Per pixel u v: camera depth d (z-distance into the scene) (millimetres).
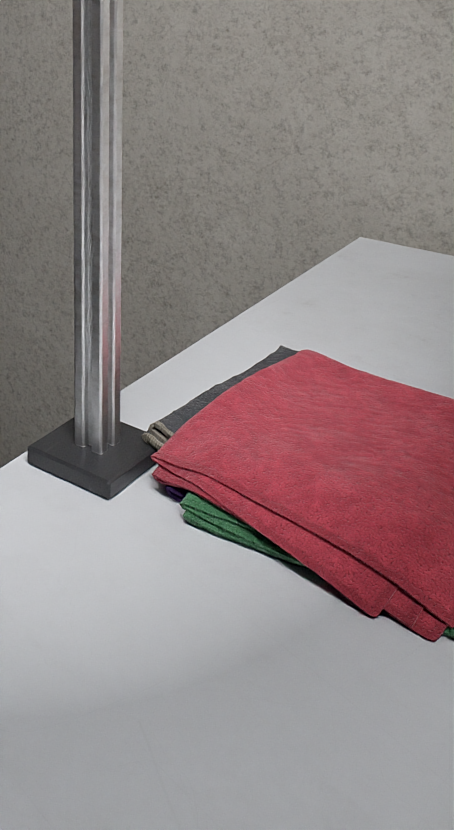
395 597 446
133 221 1195
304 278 852
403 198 967
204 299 1148
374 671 416
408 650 427
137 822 350
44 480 560
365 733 385
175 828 347
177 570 482
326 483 495
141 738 385
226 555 492
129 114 1168
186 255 1153
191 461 531
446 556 453
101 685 411
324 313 779
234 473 514
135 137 1169
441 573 447
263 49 1036
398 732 385
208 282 1140
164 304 1188
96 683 413
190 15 1086
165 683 412
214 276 1133
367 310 782
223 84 1076
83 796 360
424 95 934
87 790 363
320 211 1029
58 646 434
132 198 1189
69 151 1241
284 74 1026
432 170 943
